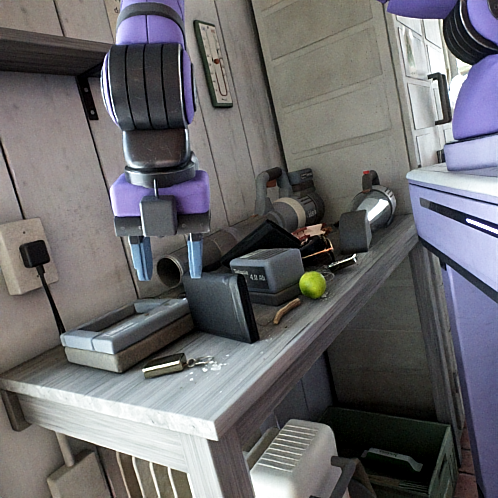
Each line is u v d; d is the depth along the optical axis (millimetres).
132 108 361
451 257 616
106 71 354
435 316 1205
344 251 899
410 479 1262
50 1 799
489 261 460
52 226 757
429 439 1274
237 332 552
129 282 882
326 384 1559
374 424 1372
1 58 659
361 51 1208
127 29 382
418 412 1402
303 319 586
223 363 505
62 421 589
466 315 797
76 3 846
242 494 438
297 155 1407
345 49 1231
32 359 693
